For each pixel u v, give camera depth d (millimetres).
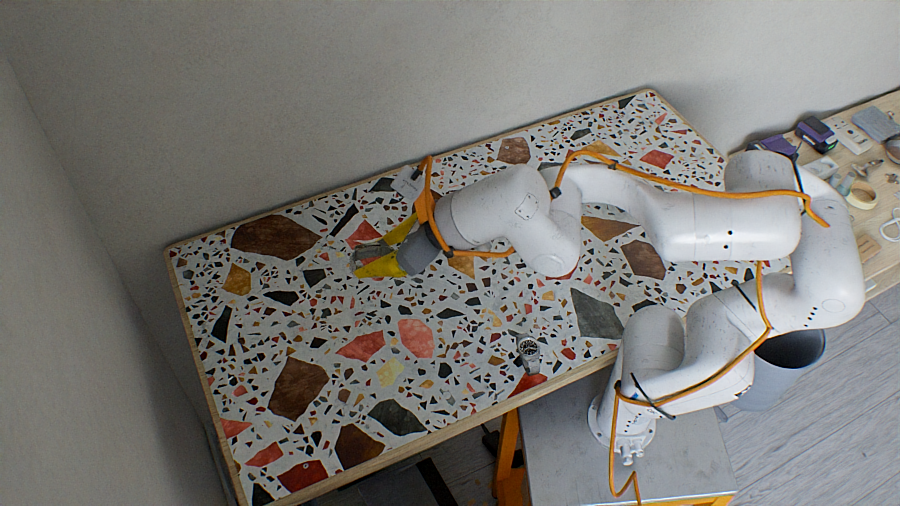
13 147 879
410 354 1239
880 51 2177
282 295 1319
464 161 1554
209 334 1262
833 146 2150
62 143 1157
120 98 1150
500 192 823
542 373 1214
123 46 1090
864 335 2207
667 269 1362
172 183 1322
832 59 2075
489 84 1514
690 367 940
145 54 1117
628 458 1203
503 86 1537
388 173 1531
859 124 2228
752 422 2015
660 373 978
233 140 1318
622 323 1281
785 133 2263
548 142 1596
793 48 1937
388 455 1119
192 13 1105
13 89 989
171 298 1536
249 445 1126
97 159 1211
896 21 2093
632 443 1230
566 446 1256
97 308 1073
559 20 1472
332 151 1450
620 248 1396
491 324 1280
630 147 1588
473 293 1324
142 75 1140
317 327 1274
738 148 2190
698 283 1340
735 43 1799
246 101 1270
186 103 1216
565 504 1187
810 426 2003
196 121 1251
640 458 1240
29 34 1005
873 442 1964
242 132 1315
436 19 1331
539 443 1260
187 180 1334
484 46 1432
